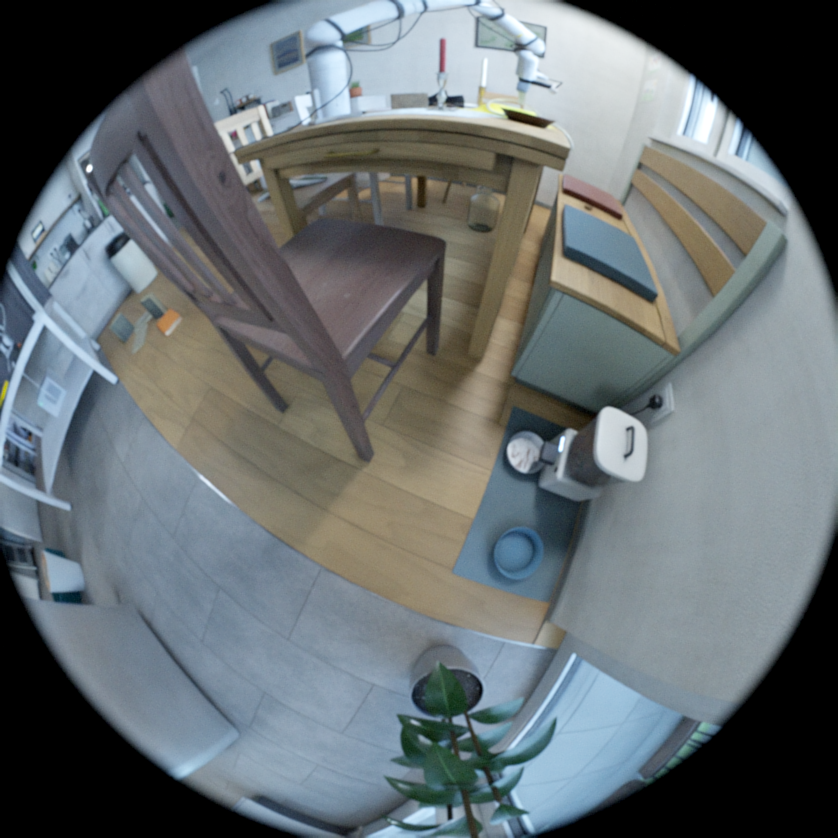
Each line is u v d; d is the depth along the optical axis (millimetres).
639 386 589
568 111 747
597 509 644
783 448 106
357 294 462
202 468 775
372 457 800
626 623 308
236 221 137
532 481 763
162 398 898
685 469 353
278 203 583
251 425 844
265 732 351
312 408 869
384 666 541
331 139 340
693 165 223
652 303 483
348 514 732
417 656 558
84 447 774
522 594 625
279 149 368
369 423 847
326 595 632
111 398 912
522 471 736
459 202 1522
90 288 881
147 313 1152
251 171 1945
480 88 492
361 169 452
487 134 266
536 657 533
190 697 298
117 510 662
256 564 656
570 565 622
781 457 108
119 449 786
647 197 569
